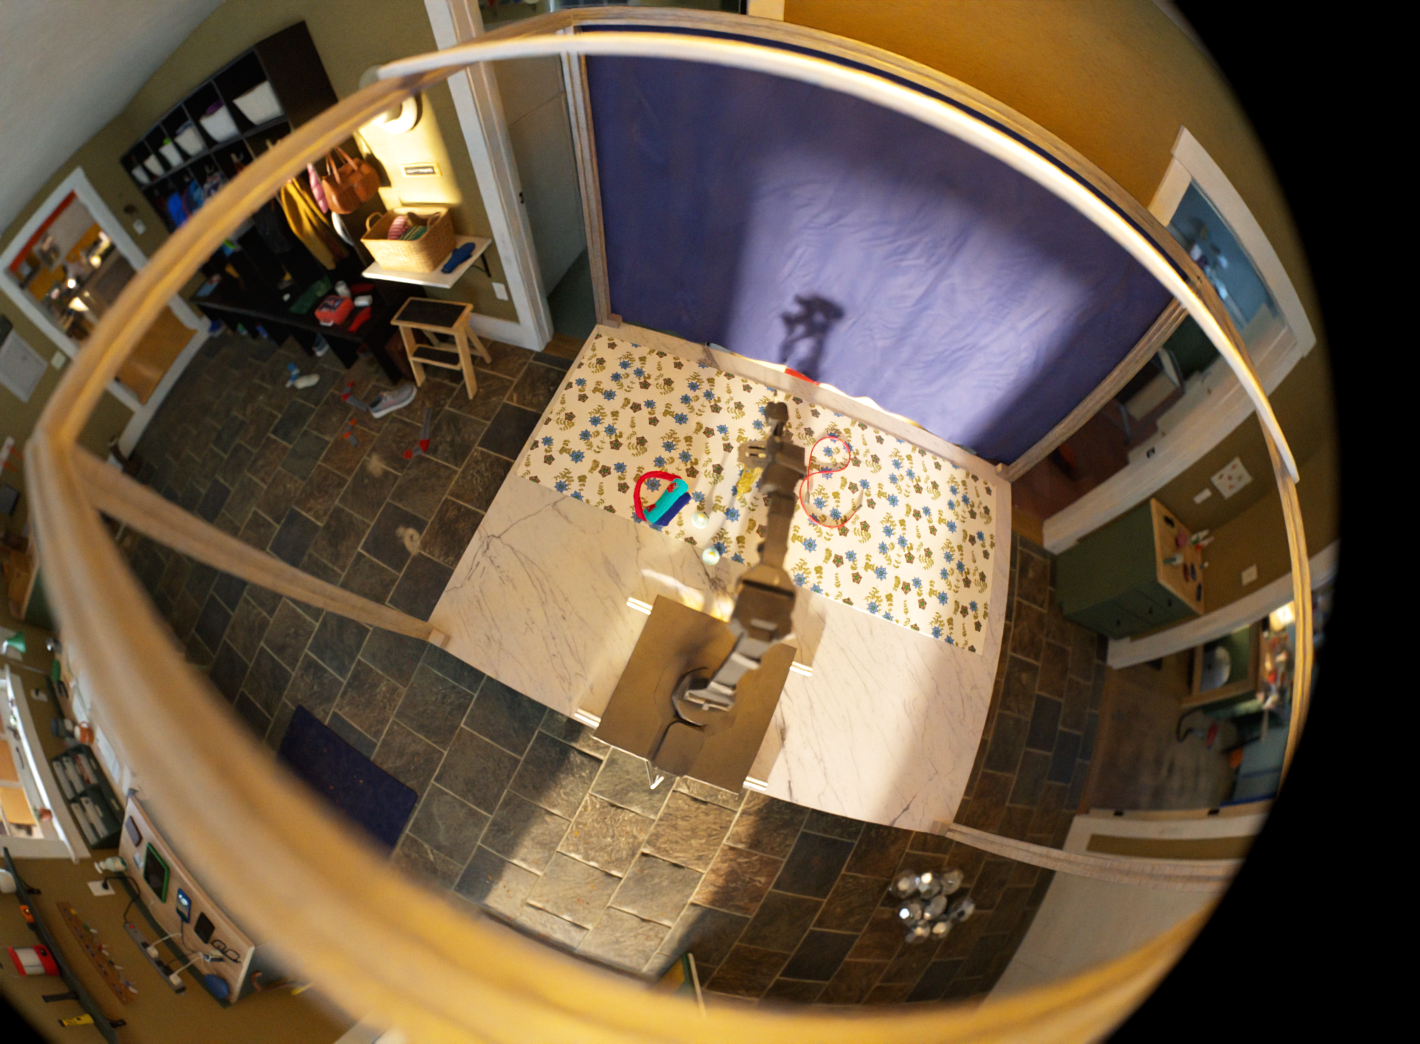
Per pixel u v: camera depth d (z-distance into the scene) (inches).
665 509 45.70
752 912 47.97
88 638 4.55
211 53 40.88
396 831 60.19
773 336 49.11
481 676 72.01
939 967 29.94
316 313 88.51
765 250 39.54
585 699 39.60
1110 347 20.63
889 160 24.60
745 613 24.74
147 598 86.14
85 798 30.75
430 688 71.86
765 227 37.27
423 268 71.27
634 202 41.68
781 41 19.22
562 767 64.06
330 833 4.08
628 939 48.59
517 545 47.06
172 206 80.76
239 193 12.29
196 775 3.35
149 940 18.21
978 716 31.41
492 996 2.38
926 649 36.11
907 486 43.90
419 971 2.41
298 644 77.44
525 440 90.96
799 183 31.04
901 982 31.27
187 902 25.56
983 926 31.37
